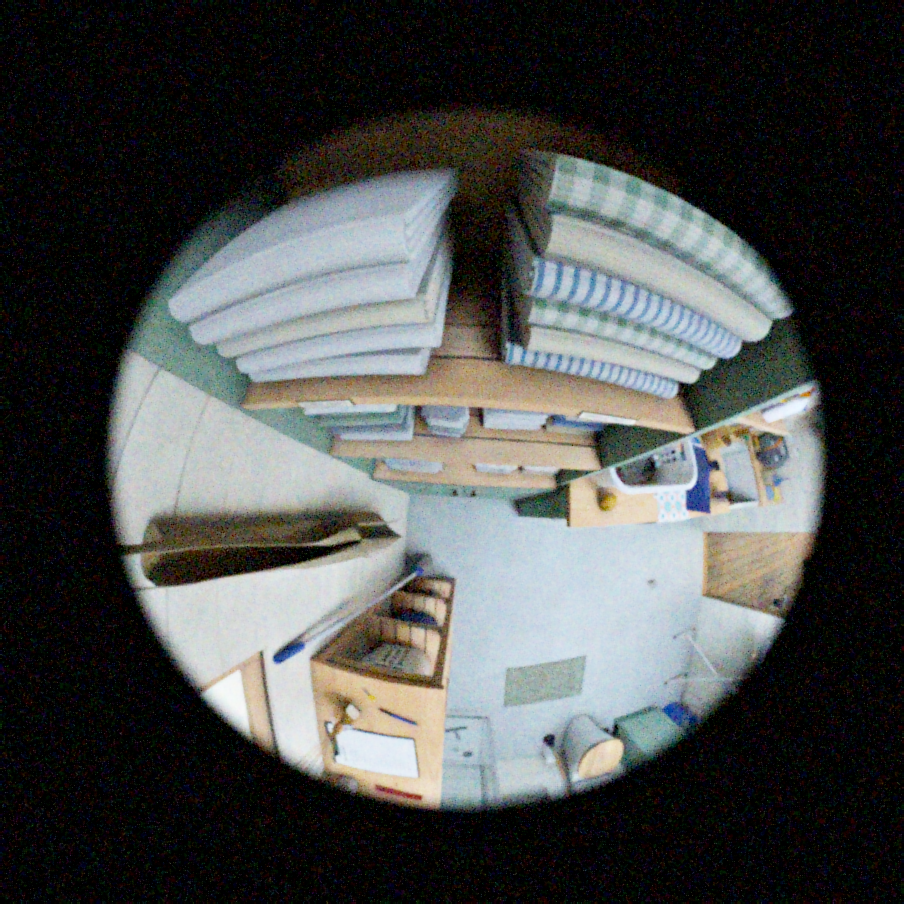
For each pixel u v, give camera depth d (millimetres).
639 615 1383
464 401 262
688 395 266
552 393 261
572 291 139
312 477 546
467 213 275
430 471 912
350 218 89
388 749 303
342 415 458
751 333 105
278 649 306
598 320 169
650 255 93
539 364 250
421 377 265
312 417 481
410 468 871
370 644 713
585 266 123
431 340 210
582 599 1468
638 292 127
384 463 930
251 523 290
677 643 1240
